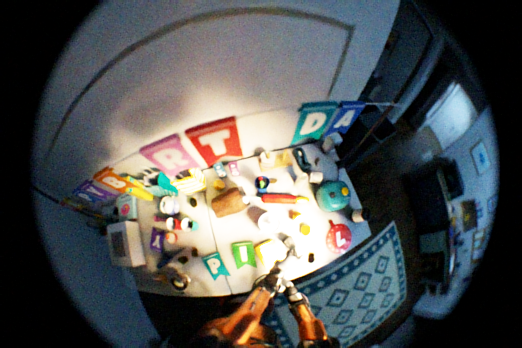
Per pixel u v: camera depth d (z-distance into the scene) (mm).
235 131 272
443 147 2185
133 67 193
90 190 196
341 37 284
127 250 429
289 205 726
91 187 191
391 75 1335
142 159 535
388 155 1801
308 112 280
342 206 635
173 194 688
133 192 531
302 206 723
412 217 1292
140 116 348
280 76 427
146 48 171
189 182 605
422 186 1132
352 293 940
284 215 702
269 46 310
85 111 156
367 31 235
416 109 3067
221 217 620
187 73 309
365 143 934
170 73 281
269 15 212
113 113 262
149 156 233
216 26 210
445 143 2033
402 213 1344
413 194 1325
